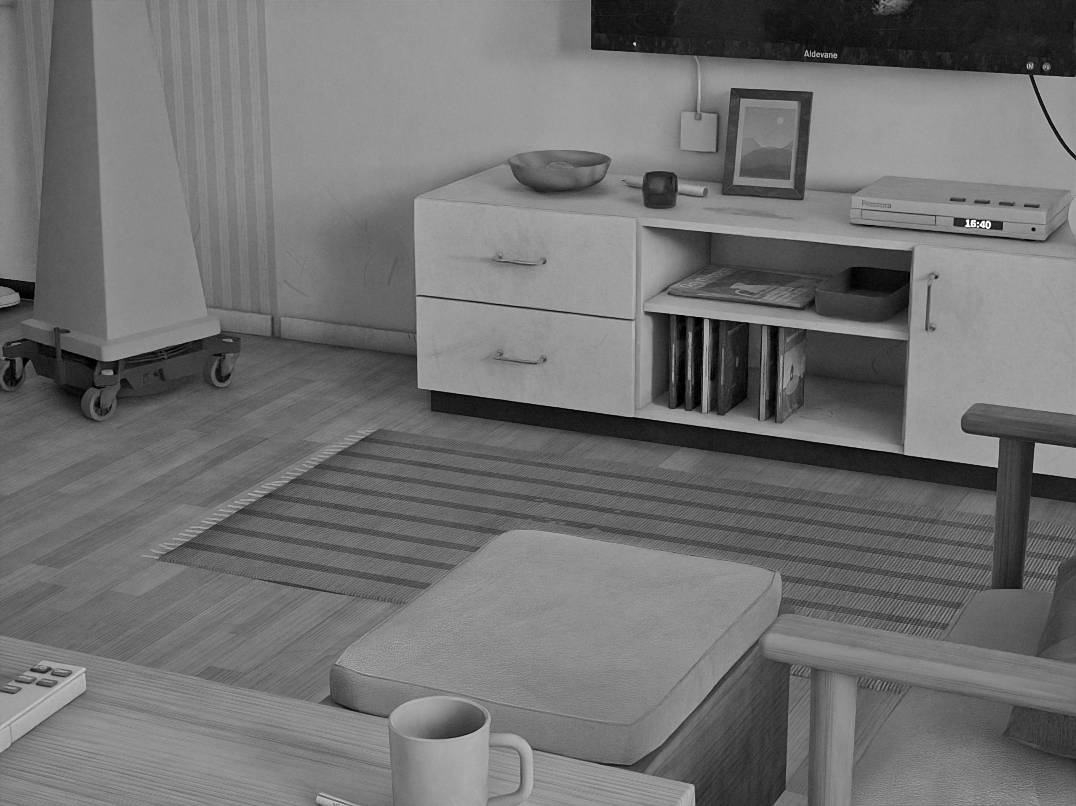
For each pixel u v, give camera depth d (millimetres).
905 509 3657
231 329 4848
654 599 2218
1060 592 1974
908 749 1878
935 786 1807
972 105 3952
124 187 4201
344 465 3901
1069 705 1593
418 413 4231
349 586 3322
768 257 4197
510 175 4287
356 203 4617
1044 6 3695
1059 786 1799
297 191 4677
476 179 4247
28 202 5064
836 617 3191
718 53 3989
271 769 1759
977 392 3668
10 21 4938
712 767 2149
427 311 4123
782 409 3899
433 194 4098
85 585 3342
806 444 3897
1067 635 1869
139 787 1729
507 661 2062
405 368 4551
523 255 3993
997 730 1905
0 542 3531
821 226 3795
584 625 2149
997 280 3596
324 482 3808
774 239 4180
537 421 4141
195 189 4799
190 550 3478
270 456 3969
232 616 3217
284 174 4680
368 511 3658
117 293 4215
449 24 4394
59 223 4268
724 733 2171
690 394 3973
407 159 4529
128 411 4253
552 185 4053
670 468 3891
